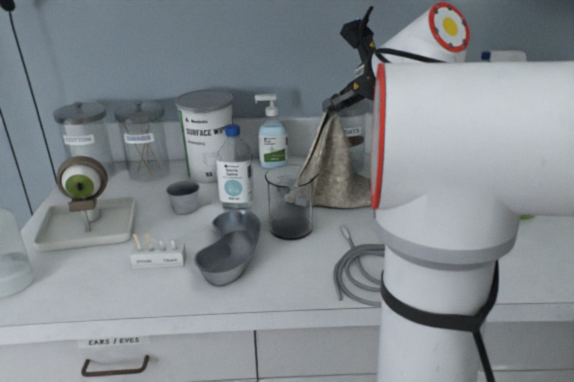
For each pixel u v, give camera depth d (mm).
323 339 888
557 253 950
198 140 1165
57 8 1179
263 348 893
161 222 1071
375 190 395
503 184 371
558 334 897
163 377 915
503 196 378
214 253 929
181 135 1307
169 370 908
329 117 1074
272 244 991
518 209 391
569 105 357
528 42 1250
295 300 849
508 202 383
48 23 1193
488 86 369
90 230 1041
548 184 367
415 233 401
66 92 1267
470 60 1264
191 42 1220
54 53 1224
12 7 1111
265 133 1234
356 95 940
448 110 364
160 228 1051
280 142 1246
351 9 1198
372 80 896
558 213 393
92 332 836
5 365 886
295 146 1332
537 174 364
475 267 410
